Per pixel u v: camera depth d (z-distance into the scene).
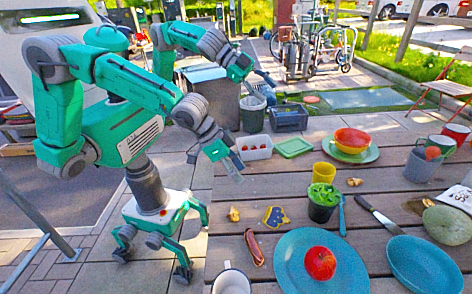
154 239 1.109
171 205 1.215
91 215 1.700
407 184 0.775
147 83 0.467
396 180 0.794
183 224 1.577
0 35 0.626
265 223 0.672
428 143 0.870
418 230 0.626
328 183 0.720
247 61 0.601
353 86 3.653
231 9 8.822
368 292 0.489
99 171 2.160
